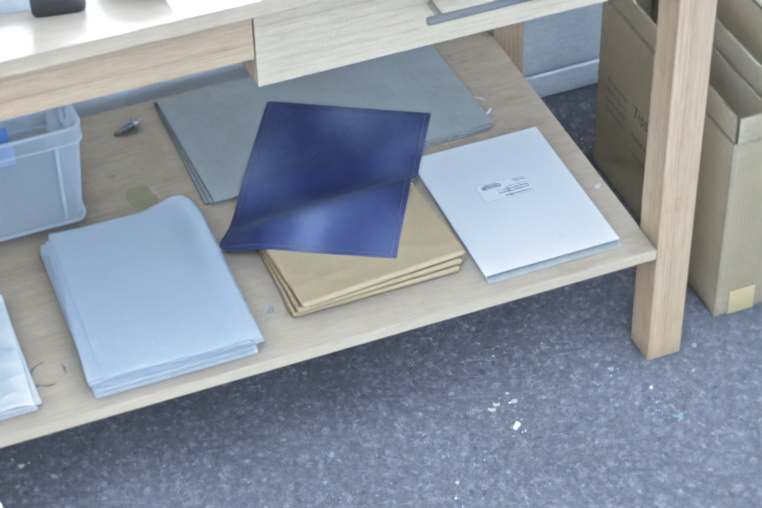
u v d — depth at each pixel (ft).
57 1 7.777
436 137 10.538
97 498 9.722
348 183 10.296
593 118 11.982
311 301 9.454
